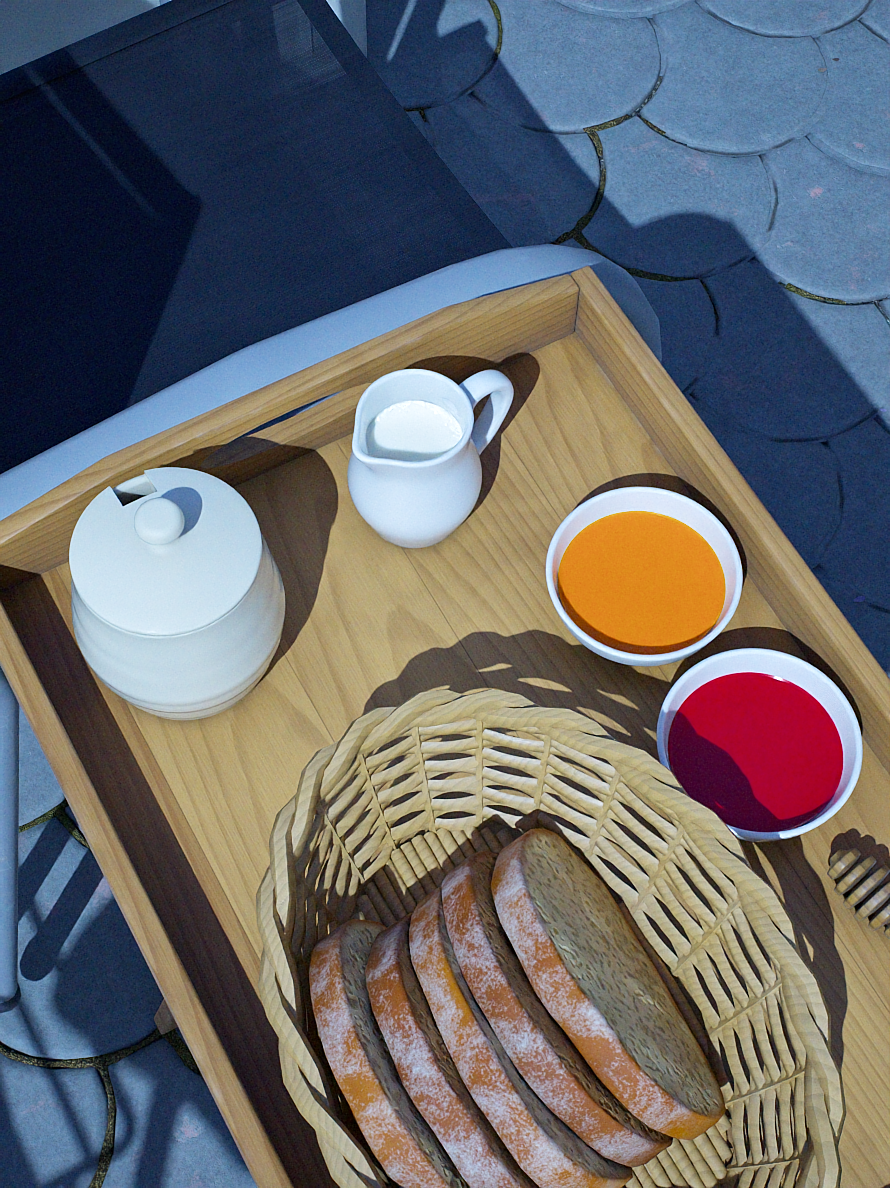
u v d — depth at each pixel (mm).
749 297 1811
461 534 868
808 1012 691
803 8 1985
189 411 905
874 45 1962
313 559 860
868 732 816
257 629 778
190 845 796
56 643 839
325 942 717
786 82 1937
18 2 1641
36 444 1164
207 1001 765
